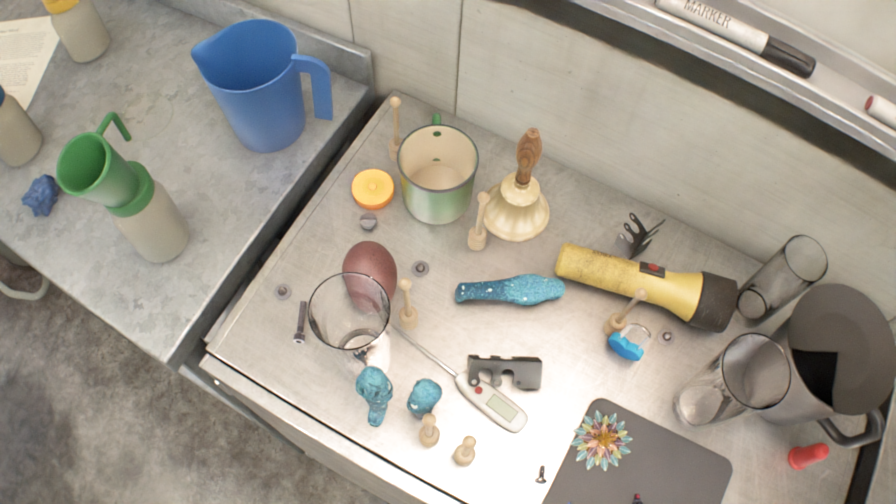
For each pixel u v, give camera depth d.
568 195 0.761
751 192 0.646
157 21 0.889
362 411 0.644
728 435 0.635
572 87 0.664
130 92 0.827
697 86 0.571
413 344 0.677
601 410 0.645
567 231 0.740
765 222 0.671
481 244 0.715
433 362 0.669
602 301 0.702
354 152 0.783
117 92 0.827
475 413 0.646
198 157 0.778
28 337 1.584
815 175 0.573
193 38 0.871
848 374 0.537
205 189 0.758
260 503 1.425
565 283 0.711
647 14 0.452
